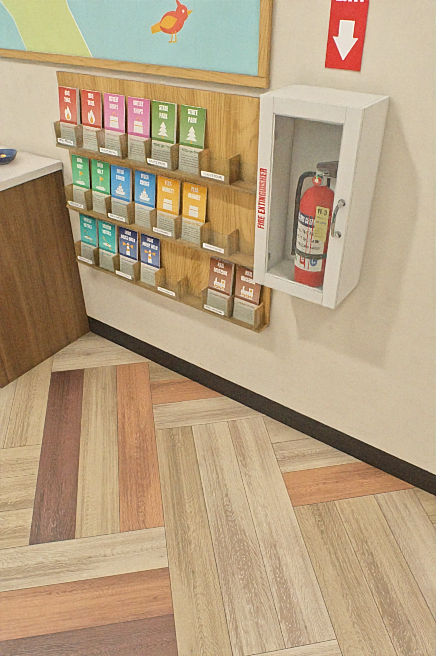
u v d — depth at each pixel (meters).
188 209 1.884
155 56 1.682
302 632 1.508
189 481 1.955
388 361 1.734
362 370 1.816
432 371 1.653
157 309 2.327
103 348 2.625
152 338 2.454
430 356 1.632
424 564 1.674
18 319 2.330
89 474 1.984
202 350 2.279
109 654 1.462
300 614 1.550
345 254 1.457
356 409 1.919
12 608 1.568
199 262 2.009
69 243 2.427
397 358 1.708
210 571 1.664
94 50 1.817
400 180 1.425
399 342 1.674
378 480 1.950
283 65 1.462
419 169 1.381
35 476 1.977
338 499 1.883
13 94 2.203
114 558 1.703
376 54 1.307
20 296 2.296
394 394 1.784
